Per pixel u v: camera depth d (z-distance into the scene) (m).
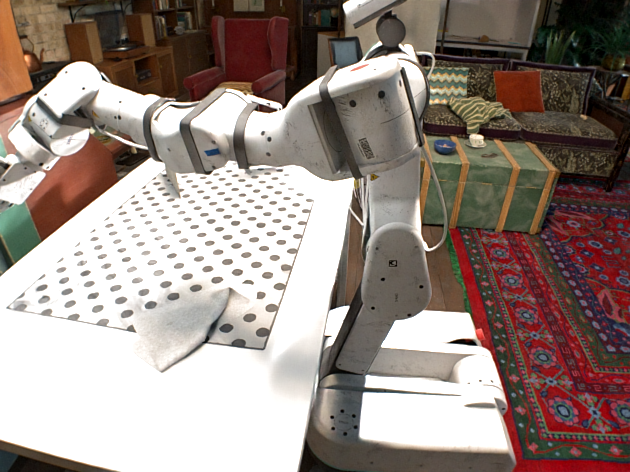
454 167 2.352
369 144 0.544
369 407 1.053
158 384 0.668
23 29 2.918
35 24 3.030
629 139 2.867
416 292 0.883
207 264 0.959
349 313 1.094
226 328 0.784
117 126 0.692
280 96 3.752
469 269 2.199
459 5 5.379
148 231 1.076
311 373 0.700
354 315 1.028
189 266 0.950
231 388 0.668
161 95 4.407
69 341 0.738
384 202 0.825
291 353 0.737
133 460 0.552
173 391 0.657
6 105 1.121
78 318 0.790
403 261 0.840
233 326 0.789
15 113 1.082
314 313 0.828
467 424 1.011
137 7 4.322
